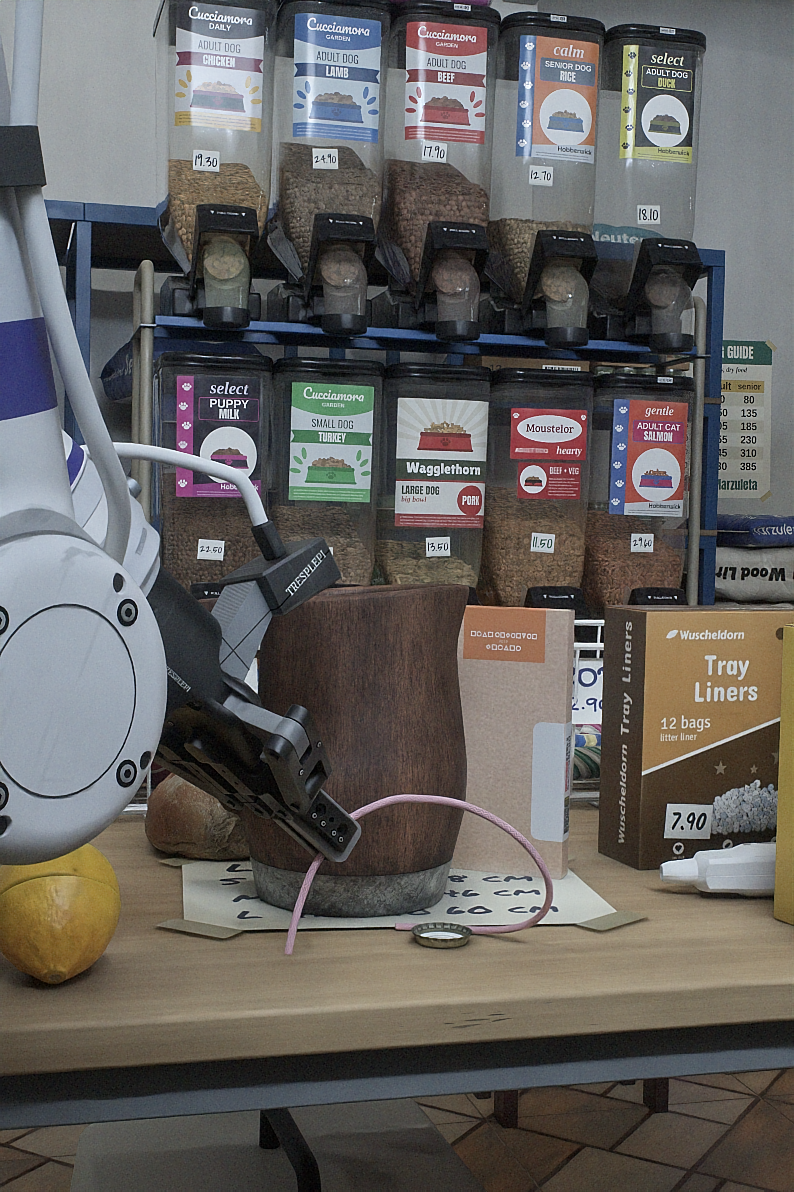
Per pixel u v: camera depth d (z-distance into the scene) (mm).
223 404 2882
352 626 797
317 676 800
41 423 437
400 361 5164
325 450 2939
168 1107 663
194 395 2866
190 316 2922
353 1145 1124
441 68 2958
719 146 5427
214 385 2874
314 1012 660
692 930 801
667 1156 2363
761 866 865
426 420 2987
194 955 735
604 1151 2377
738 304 5477
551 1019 689
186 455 710
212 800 932
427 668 814
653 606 979
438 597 823
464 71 2971
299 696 804
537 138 3019
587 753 1182
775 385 5532
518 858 911
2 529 421
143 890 861
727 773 957
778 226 5502
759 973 726
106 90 4867
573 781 1233
